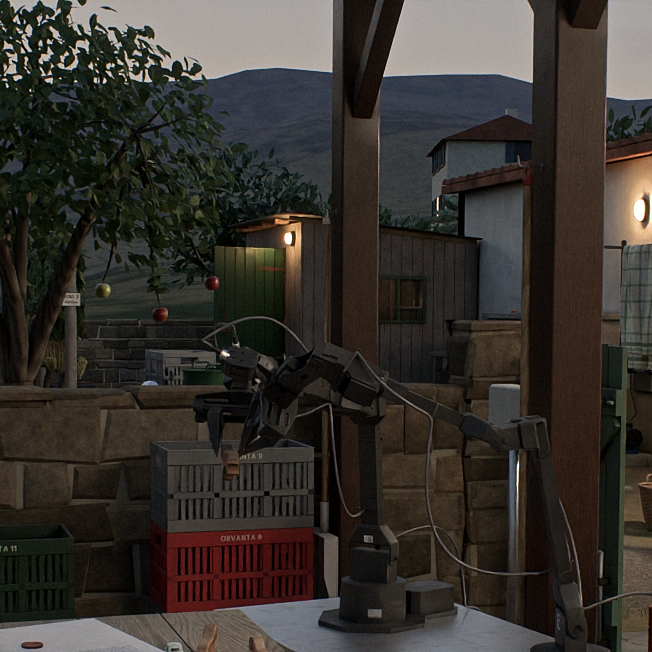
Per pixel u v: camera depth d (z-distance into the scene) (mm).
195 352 9195
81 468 5061
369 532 2752
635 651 5445
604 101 3458
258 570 5281
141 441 5114
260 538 4789
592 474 3513
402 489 5449
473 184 15328
